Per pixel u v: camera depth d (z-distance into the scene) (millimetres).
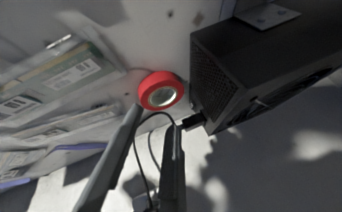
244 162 227
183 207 72
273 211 186
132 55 105
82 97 124
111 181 55
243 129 260
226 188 211
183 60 132
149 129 282
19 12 61
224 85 85
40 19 66
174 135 110
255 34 88
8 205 265
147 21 86
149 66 122
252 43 84
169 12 87
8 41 69
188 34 107
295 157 217
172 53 119
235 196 203
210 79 102
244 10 106
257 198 197
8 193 280
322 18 84
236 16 103
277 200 191
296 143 228
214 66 88
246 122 266
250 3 103
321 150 215
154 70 129
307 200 185
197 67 120
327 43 71
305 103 265
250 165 223
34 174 256
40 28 69
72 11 68
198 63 113
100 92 127
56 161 240
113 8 73
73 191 256
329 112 246
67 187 262
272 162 219
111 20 78
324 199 183
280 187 199
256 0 102
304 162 211
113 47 93
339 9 86
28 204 258
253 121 265
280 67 68
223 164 231
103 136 222
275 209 186
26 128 132
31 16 64
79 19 72
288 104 271
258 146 237
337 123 233
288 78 74
